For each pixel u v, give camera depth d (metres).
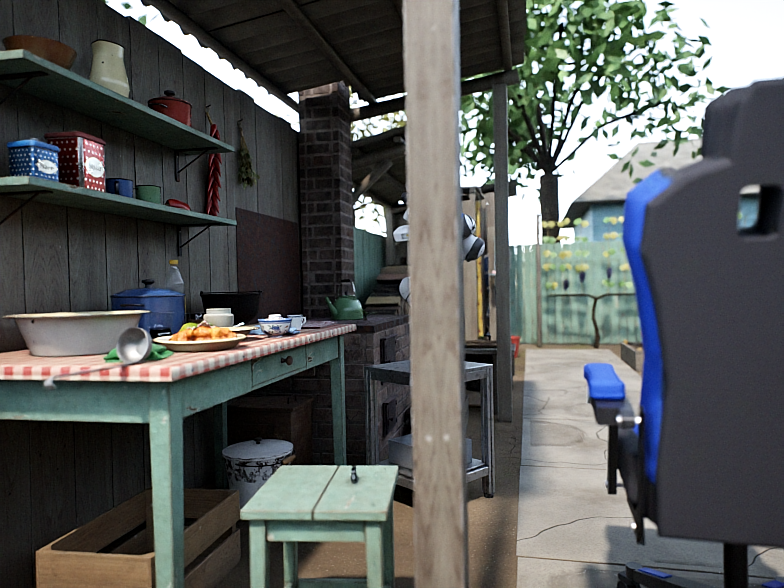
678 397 1.035
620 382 1.184
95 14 2.090
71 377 1.337
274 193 3.524
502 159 3.870
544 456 3.119
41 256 1.839
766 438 1.019
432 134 1.054
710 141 0.975
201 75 2.758
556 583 1.807
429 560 1.075
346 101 3.975
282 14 2.853
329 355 2.452
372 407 2.539
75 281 1.972
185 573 1.909
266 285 3.383
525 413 4.149
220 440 2.706
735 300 0.968
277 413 2.770
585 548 2.038
